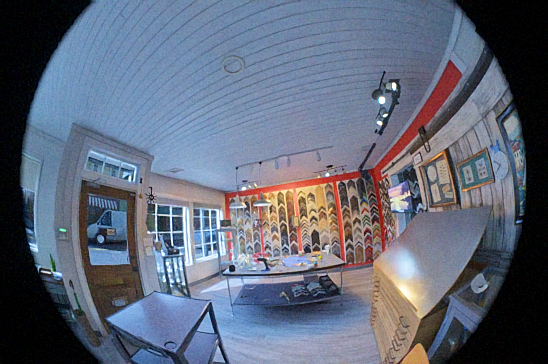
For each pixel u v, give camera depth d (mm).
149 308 544
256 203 2423
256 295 2190
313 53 814
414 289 522
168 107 1129
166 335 357
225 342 1114
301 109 1450
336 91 1193
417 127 1356
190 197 3595
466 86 318
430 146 1110
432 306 276
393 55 682
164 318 503
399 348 291
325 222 3749
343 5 416
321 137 2053
